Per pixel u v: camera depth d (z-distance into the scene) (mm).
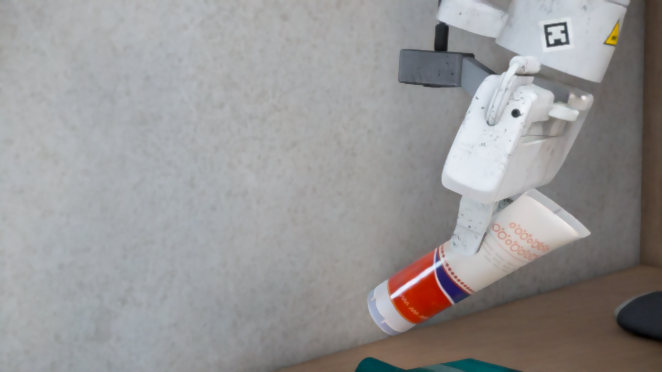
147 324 1355
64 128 1263
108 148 1303
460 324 1696
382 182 1611
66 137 1265
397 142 1627
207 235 1407
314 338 1541
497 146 923
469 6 980
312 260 1529
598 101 1961
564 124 1074
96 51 1284
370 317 1612
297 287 1514
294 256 1507
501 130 923
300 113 1498
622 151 2021
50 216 1258
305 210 1515
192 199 1388
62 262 1272
